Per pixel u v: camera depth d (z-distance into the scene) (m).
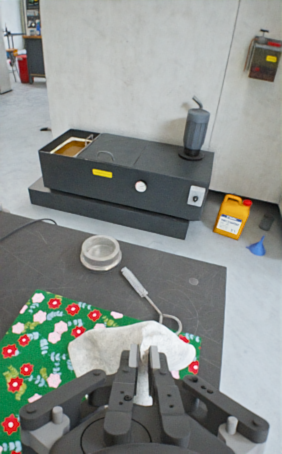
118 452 0.076
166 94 1.675
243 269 1.587
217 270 0.455
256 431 0.115
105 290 0.406
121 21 1.468
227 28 1.351
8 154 2.552
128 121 1.859
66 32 1.581
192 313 0.386
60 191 1.844
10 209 1.877
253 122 1.631
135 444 0.079
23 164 2.407
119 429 0.106
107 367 0.253
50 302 0.380
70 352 0.313
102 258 0.419
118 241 0.493
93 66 1.681
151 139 1.895
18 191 2.060
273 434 0.919
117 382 0.145
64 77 1.776
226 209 1.687
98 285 0.413
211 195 2.213
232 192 1.976
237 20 1.311
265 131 1.643
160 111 1.755
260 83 1.480
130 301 0.394
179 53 1.503
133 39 1.518
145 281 0.425
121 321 0.365
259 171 1.817
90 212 1.829
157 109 1.752
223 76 1.516
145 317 0.376
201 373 0.320
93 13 1.474
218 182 1.958
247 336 1.247
